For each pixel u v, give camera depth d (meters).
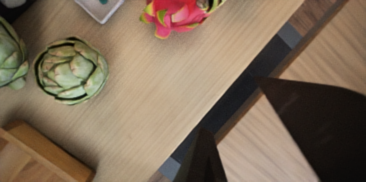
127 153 0.385
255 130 0.414
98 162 0.382
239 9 0.367
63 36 0.347
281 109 0.073
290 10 0.375
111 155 0.383
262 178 0.430
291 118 0.066
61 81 0.232
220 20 0.367
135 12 0.352
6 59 0.271
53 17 0.342
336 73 0.412
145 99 0.374
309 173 0.438
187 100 0.381
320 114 0.057
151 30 0.358
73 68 0.238
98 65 0.276
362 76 0.418
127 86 0.368
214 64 0.377
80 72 0.245
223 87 0.384
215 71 0.379
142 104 0.375
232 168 0.421
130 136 0.381
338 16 0.397
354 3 0.396
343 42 0.405
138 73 0.367
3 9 0.308
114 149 0.382
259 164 0.425
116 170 0.388
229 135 0.410
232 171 0.422
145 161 0.390
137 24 0.355
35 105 0.358
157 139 0.386
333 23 0.398
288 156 0.428
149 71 0.368
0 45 0.263
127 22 0.353
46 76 0.234
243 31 0.373
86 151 0.378
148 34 0.359
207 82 0.380
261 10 0.371
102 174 0.386
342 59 0.409
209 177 0.115
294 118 0.065
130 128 0.379
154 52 0.364
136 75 0.367
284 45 0.928
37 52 0.347
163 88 0.374
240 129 0.411
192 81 0.377
